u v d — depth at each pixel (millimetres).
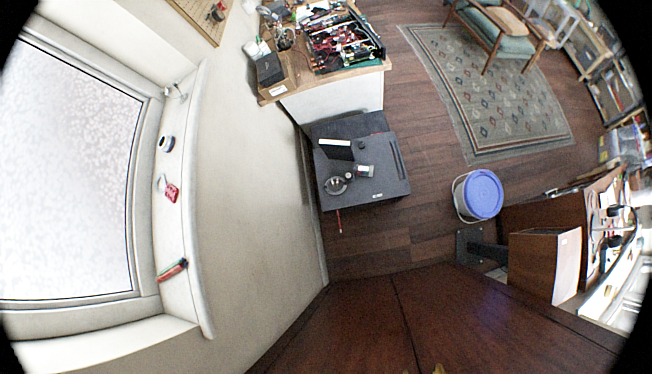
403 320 561
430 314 537
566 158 789
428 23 1358
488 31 796
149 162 411
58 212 144
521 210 736
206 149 470
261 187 741
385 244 1274
